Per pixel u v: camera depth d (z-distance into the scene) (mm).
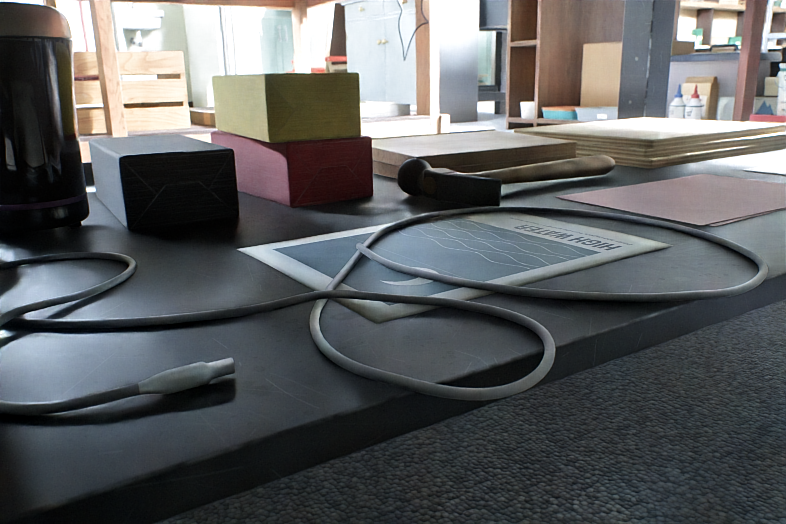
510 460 497
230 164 578
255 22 5284
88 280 417
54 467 216
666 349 688
